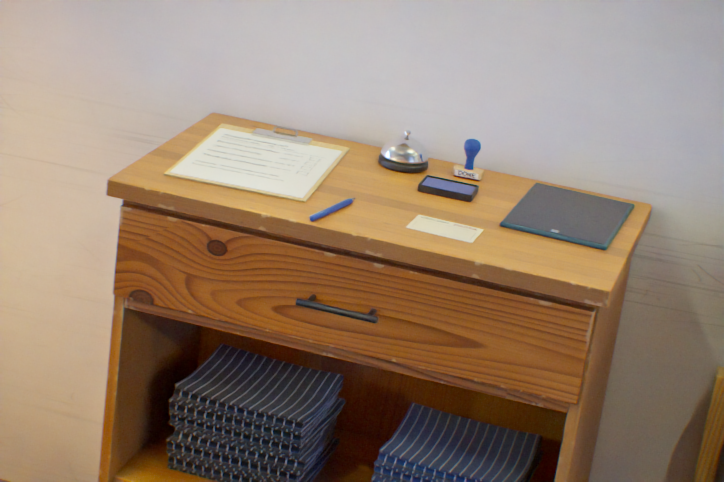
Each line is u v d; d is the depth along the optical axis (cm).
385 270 268.0
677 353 305.8
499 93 301.1
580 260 267.6
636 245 283.8
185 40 314.3
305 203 275.8
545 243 272.8
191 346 323.2
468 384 271.9
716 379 298.7
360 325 271.9
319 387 305.0
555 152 301.4
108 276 332.7
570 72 296.6
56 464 348.4
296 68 310.0
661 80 292.7
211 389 298.8
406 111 306.7
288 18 307.7
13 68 325.5
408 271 267.0
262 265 273.5
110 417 291.7
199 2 311.5
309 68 309.3
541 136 301.2
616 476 315.7
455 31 300.0
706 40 288.7
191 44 314.2
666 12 289.2
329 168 292.8
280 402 297.8
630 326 306.7
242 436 297.2
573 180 301.9
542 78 298.2
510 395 270.5
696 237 298.8
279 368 310.3
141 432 306.5
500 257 264.2
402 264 269.1
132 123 322.0
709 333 303.1
